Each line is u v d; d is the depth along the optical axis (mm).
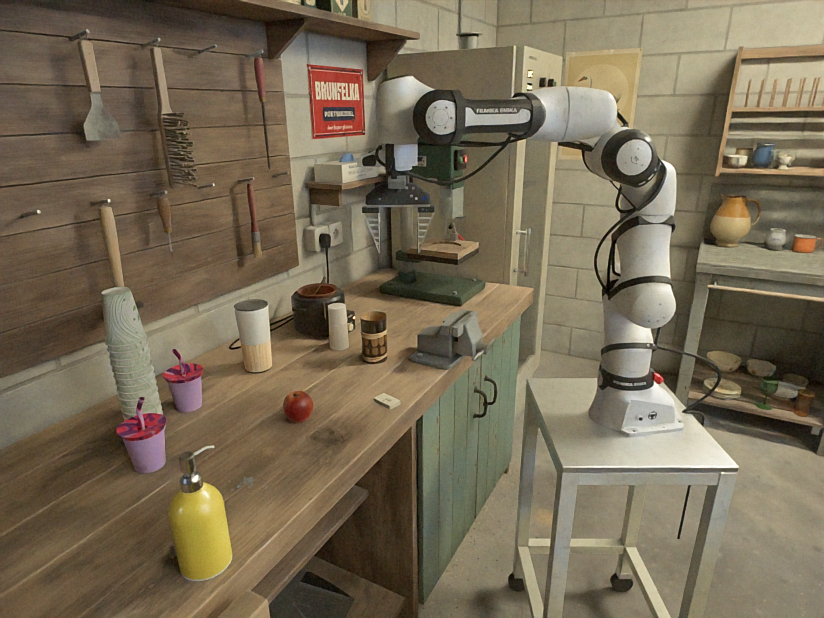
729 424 2793
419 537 1613
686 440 1282
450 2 2621
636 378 1284
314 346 1645
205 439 1184
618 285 1221
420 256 1990
